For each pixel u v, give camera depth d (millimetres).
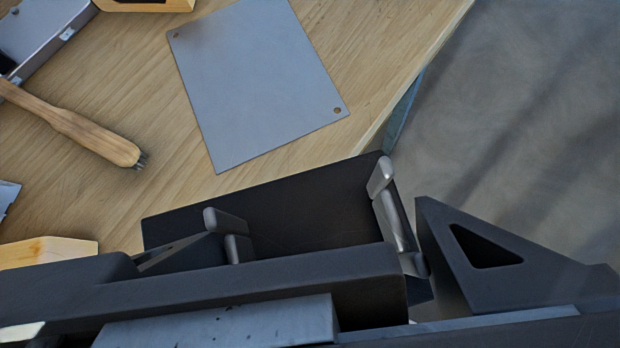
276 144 389
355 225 141
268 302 52
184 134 408
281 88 412
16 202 402
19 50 453
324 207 144
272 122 399
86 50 467
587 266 70
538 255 75
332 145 384
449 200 1233
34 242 304
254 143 392
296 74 417
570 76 1341
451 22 422
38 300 60
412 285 133
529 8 1462
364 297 52
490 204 1214
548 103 1314
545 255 75
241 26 450
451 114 1341
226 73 428
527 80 1354
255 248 141
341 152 380
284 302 51
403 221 140
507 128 1299
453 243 84
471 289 71
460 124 1323
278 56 428
